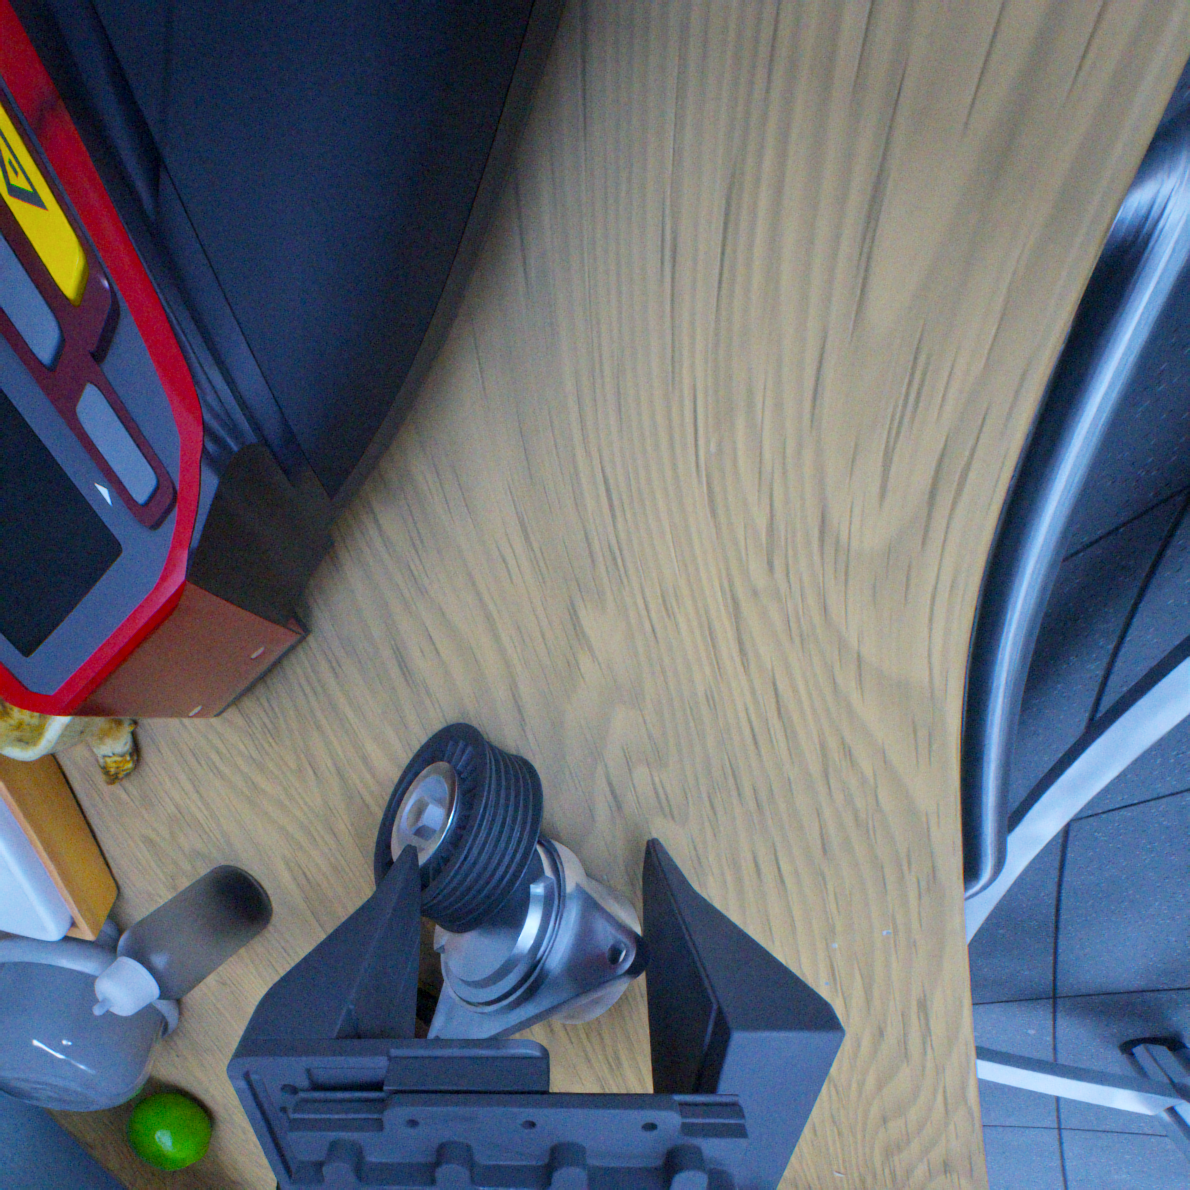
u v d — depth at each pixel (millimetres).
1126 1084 964
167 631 129
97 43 115
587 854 226
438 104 115
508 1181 113
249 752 257
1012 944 1003
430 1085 112
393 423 143
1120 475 752
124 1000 255
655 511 158
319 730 238
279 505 133
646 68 140
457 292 136
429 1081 113
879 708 165
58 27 116
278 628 174
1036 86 132
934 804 173
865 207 136
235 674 179
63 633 125
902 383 140
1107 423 204
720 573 160
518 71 126
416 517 180
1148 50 130
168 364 111
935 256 136
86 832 325
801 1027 115
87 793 314
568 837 224
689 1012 138
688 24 138
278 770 257
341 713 229
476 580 184
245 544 132
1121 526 765
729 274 142
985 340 138
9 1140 501
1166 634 794
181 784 284
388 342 127
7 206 109
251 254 117
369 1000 138
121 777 285
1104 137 132
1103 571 777
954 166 134
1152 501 757
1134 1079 971
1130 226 195
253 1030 124
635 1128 107
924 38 133
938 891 186
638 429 153
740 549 156
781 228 139
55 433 115
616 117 142
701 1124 110
